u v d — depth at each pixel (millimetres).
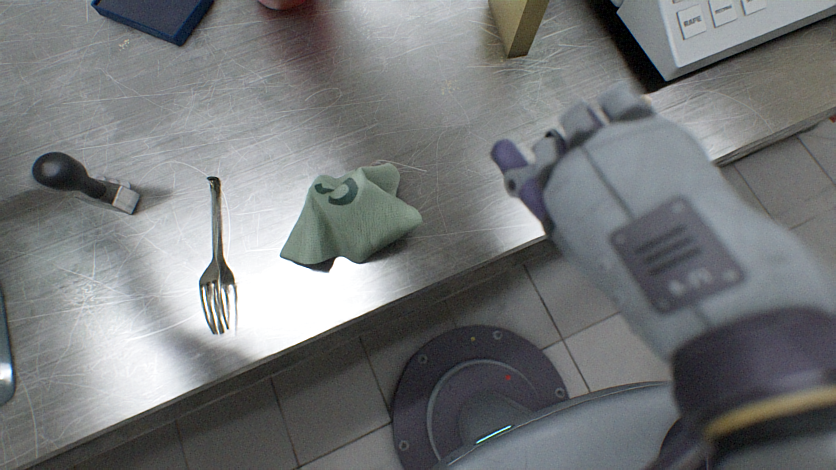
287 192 425
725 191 152
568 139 202
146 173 428
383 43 482
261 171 431
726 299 142
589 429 440
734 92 470
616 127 177
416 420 1142
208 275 383
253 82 463
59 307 387
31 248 403
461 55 479
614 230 169
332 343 1053
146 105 452
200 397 1010
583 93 466
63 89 456
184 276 398
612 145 175
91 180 374
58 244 405
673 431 435
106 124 444
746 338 127
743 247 142
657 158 163
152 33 471
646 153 165
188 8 477
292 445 1161
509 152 246
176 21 471
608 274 174
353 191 338
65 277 395
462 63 475
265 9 493
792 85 474
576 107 230
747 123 459
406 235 414
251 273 400
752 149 1215
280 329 385
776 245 139
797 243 140
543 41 487
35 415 360
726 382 125
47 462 963
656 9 428
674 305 152
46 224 411
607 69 477
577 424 442
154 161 433
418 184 430
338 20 490
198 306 390
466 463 435
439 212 421
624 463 431
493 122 453
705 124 457
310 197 367
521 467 429
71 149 435
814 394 112
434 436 1046
